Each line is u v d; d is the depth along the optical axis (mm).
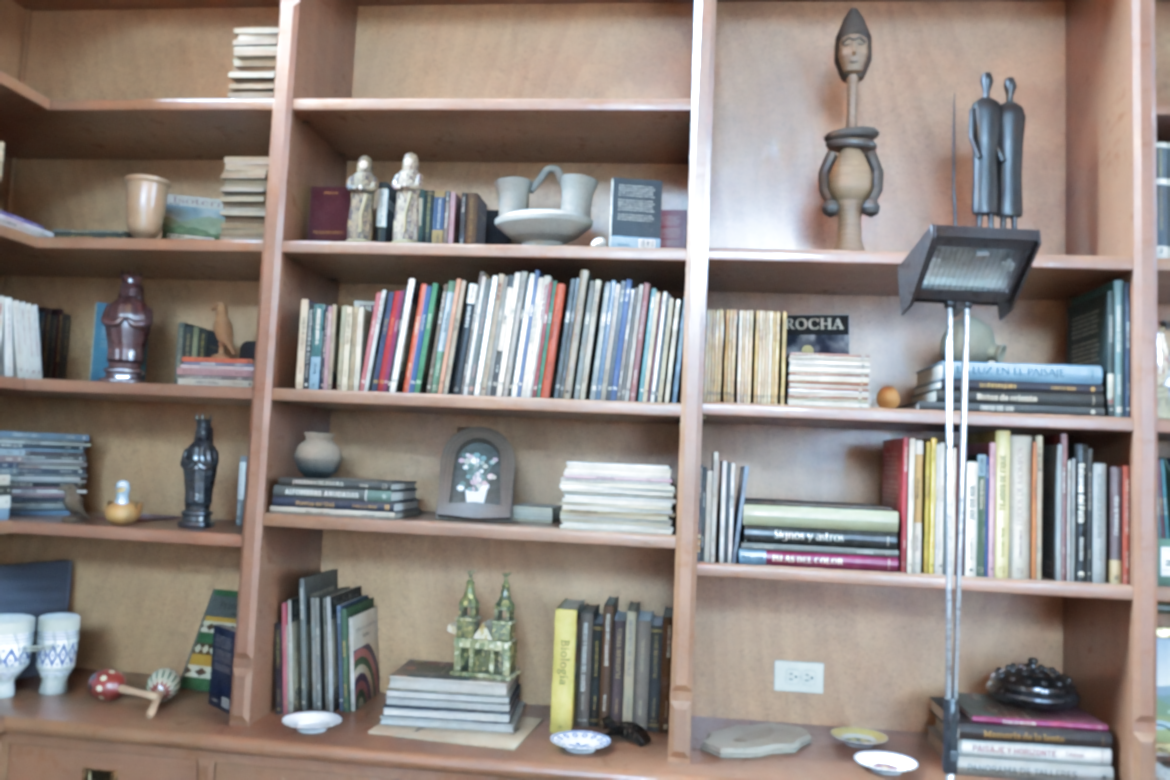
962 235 1468
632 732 2097
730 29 2495
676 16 2514
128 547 2561
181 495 2556
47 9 2712
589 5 2543
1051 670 2135
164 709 2198
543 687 2409
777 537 2022
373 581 2479
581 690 2231
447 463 2205
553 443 2457
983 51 2418
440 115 2200
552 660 2412
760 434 2401
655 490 2065
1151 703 1886
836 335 2179
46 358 2531
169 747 2035
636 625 2232
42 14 2723
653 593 2398
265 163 2237
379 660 2460
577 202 2181
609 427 2444
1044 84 2394
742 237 2447
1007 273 1552
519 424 2471
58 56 2706
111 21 2696
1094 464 1968
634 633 2223
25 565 2419
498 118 2203
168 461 2568
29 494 2378
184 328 2389
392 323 2164
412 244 2146
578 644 2245
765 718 2343
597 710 2232
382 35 2601
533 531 2061
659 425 2431
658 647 2223
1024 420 1968
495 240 2454
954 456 1999
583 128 2245
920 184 2408
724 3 2503
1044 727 1985
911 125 2423
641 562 2407
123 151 2580
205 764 2030
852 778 1931
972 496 1986
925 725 2300
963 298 1553
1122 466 1967
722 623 2373
